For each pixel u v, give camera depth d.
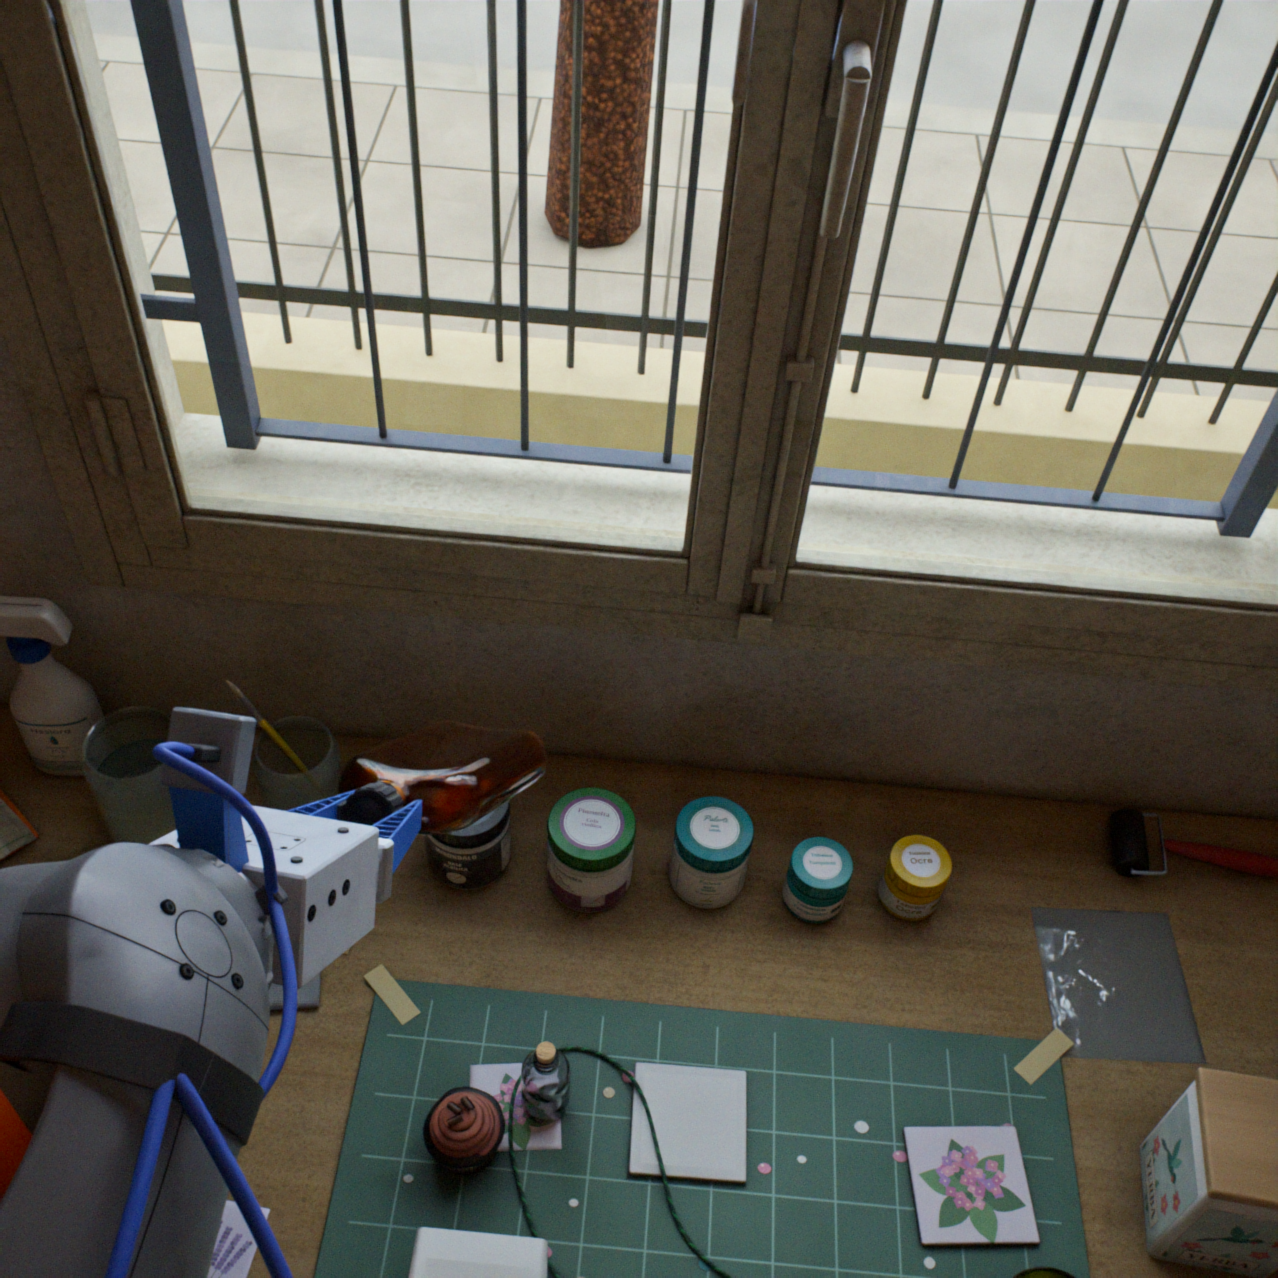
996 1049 1.226
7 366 1.115
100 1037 0.453
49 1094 0.443
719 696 1.354
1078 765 1.391
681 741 1.412
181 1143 0.458
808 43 0.846
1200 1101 1.055
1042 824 1.389
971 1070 1.212
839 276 0.970
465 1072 1.189
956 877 1.343
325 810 0.814
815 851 1.280
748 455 1.092
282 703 1.417
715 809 1.279
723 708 1.367
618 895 1.292
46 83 0.908
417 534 1.200
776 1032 1.226
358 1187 1.121
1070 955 1.293
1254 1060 1.234
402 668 1.360
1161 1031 1.247
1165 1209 1.094
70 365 1.093
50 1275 0.415
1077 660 1.258
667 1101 1.174
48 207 0.978
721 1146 1.151
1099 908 1.328
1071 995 1.267
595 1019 1.226
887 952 1.287
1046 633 1.234
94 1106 0.444
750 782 1.406
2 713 1.418
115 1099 0.448
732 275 0.976
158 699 1.428
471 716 1.408
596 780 1.398
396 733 1.440
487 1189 1.125
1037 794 1.432
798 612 1.239
